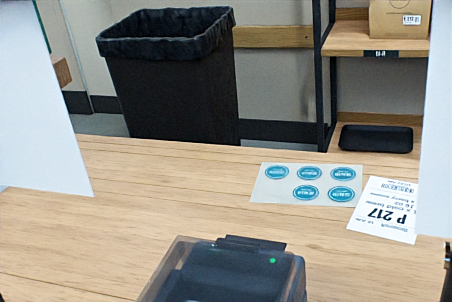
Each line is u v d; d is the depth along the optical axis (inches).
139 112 77.71
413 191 26.15
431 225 6.20
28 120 7.71
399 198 25.80
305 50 87.50
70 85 118.50
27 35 6.84
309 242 23.93
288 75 91.13
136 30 82.45
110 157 33.34
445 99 5.32
